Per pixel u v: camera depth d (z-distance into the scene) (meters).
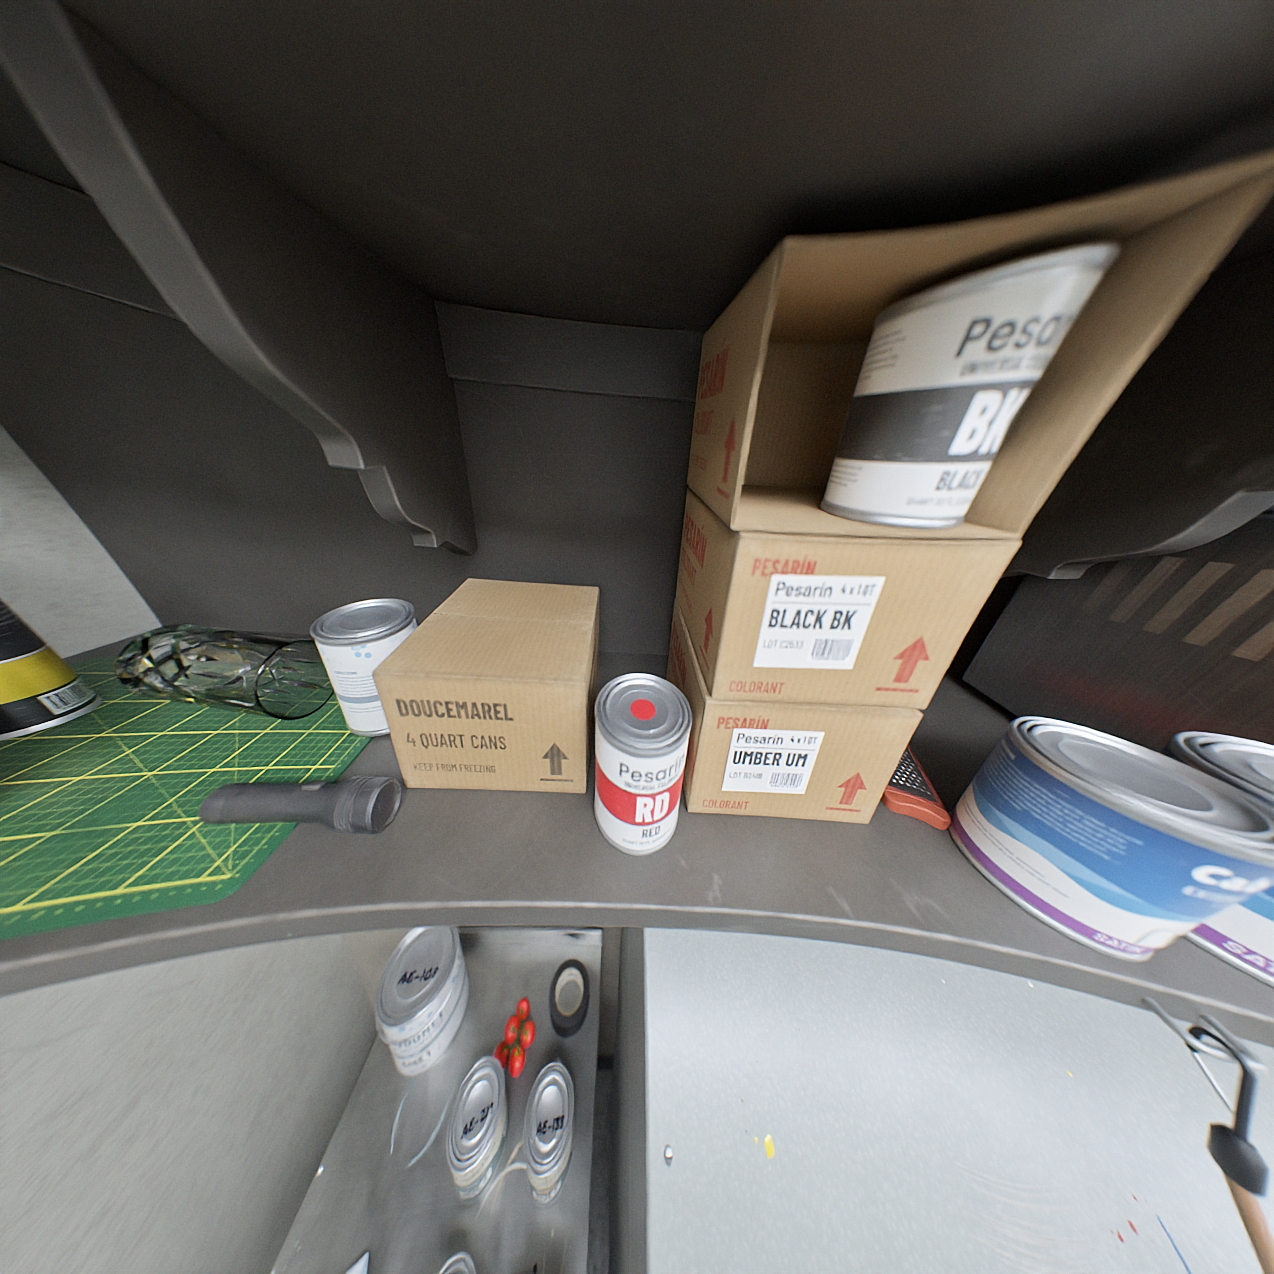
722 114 0.158
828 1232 0.330
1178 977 0.339
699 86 0.147
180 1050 0.739
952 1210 0.343
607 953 1.118
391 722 0.363
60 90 0.207
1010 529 0.278
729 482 0.276
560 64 0.145
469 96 0.164
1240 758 0.361
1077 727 0.367
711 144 0.171
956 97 0.162
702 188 0.198
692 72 0.143
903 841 0.393
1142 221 0.233
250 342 0.247
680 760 0.325
